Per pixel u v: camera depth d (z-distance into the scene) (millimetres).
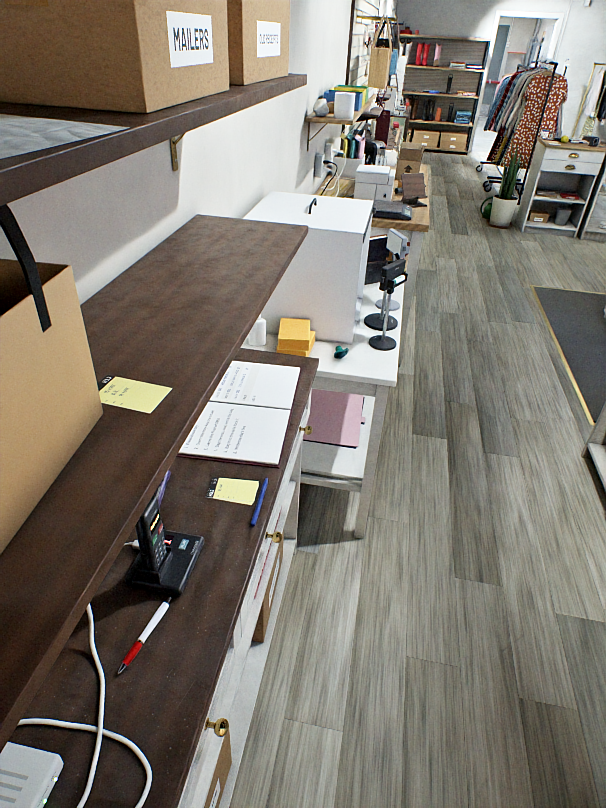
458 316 3939
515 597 1963
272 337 1879
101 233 945
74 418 587
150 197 1111
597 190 5336
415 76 9258
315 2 2456
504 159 6109
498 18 8599
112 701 755
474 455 2626
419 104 9485
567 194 5646
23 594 448
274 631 1808
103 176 925
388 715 1602
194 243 1190
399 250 1958
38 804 632
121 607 877
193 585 918
